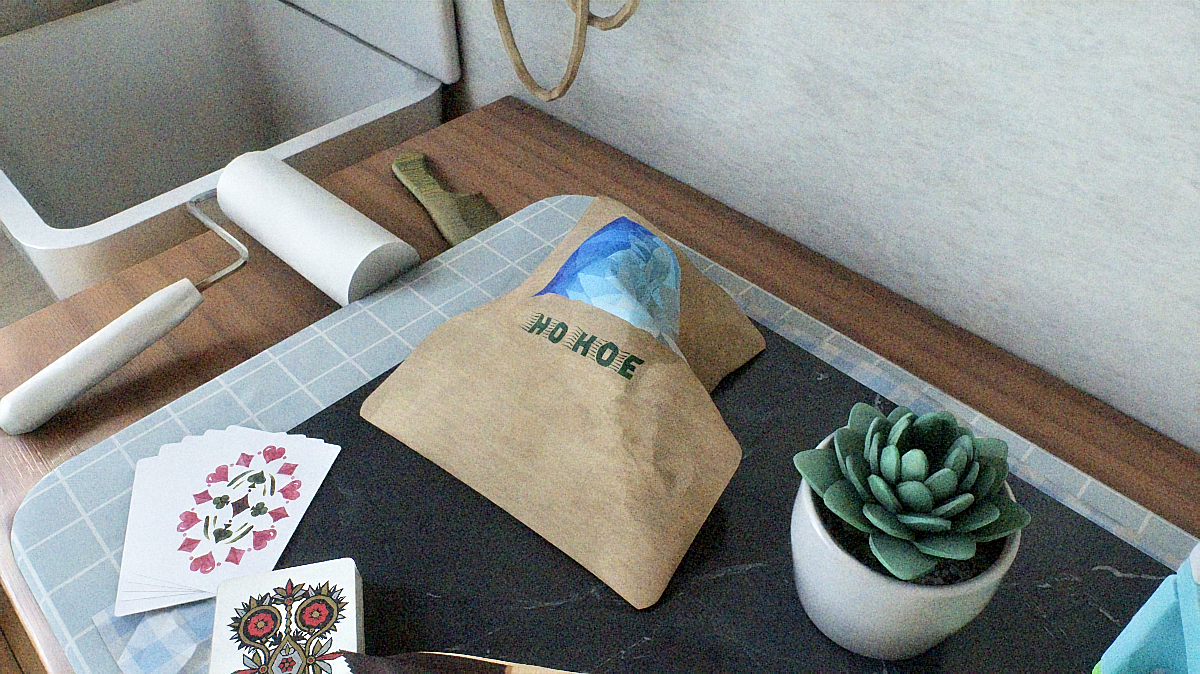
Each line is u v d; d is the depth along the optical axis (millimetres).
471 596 361
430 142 702
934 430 302
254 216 557
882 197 533
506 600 359
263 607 339
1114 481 445
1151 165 407
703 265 530
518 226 560
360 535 383
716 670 336
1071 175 439
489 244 546
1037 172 452
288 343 480
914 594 288
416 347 454
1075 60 409
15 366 512
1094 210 439
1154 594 253
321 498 398
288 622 334
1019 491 399
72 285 649
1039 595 359
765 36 536
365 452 418
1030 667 335
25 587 400
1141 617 259
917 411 439
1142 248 430
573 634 348
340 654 324
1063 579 364
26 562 376
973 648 342
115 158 1021
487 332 434
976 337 528
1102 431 471
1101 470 451
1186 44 370
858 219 556
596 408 382
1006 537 306
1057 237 462
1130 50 388
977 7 431
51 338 530
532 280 478
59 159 975
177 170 1083
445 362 432
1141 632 257
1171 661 258
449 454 403
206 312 548
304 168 726
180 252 595
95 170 1010
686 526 361
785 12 516
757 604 358
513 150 692
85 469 414
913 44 467
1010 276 495
